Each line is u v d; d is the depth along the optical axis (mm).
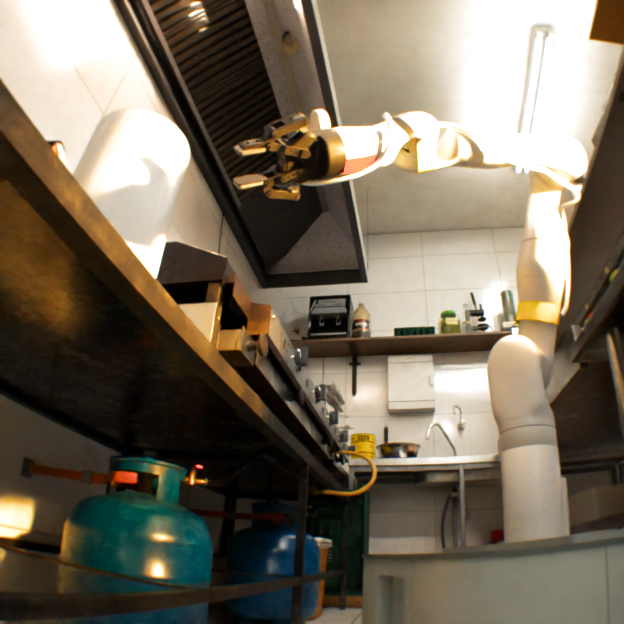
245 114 2503
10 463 1100
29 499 1149
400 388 3455
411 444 2978
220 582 1910
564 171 796
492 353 752
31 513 1147
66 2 1302
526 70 2653
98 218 501
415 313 3845
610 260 1502
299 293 4148
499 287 3809
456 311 3782
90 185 723
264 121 2622
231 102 2395
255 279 3388
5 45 1065
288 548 1548
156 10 1815
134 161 766
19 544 1045
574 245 1850
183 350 742
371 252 4216
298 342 3585
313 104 2496
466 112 3020
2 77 1074
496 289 3805
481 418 3327
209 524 2340
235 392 910
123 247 552
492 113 3000
